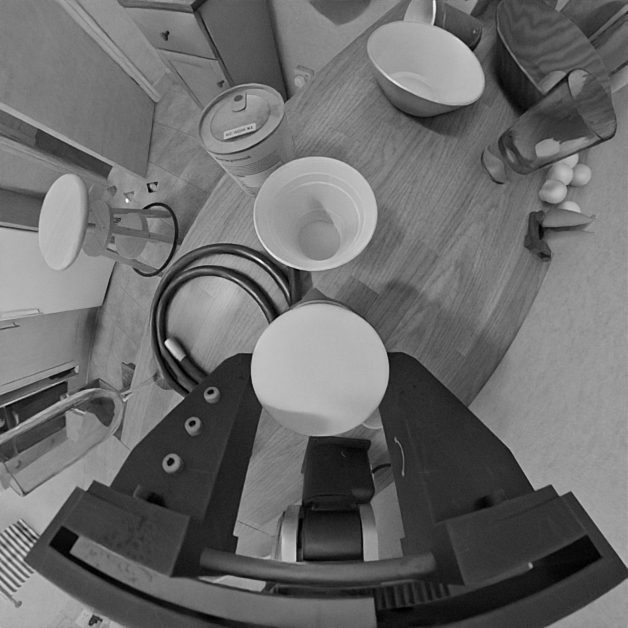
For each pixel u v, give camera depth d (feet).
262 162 0.482
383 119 0.677
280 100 0.375
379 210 0.741
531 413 0.527
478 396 0.831
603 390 0.327
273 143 0.431
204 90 1.934
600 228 0.490
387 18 0.558
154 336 0.807
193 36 1.020
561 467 0.330
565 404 0.422
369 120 0.681
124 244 2.412
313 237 0.762
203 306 0.817
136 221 2.358
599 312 0.424
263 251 0.779
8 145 1.320
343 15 1.033
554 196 0.585
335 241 0.760
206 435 0.184
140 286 3.900
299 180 0.464
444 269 0.759
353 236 0.539
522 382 0.638
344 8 0.964
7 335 1.789
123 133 2.591
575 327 0.502
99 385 3.101
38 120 1.146
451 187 0.708
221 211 0.762
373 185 0.727
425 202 0.726
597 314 0.430
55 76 1.126
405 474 0.173
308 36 1.385
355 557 0.394
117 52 1.766
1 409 1.813
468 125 0.650
